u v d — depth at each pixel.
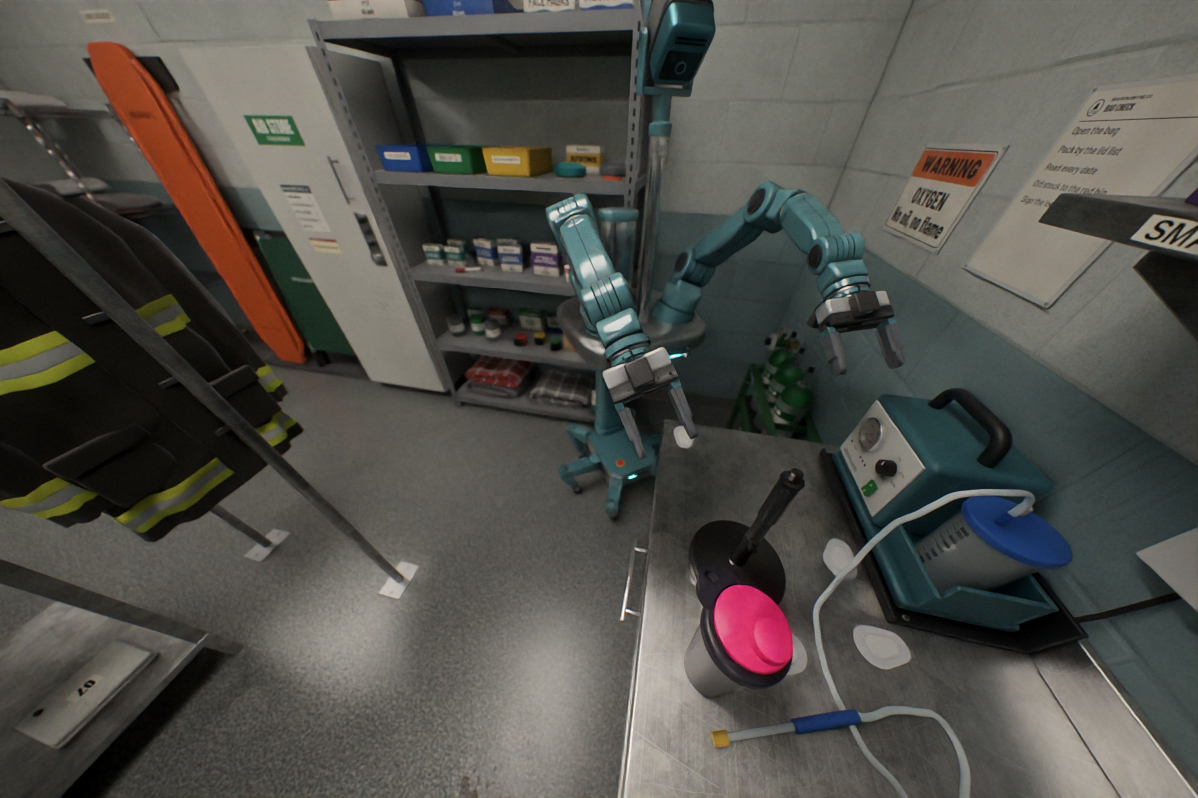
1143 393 0.431
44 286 0.619
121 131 1.934
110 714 0.921
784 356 1.398
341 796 0.939
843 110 1.250
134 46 1.630
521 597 1.349
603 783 0.966
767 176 1.426
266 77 1.269
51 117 1.972
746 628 0.333
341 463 1.873
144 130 1.802
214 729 1.039
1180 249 0.264
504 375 2.078
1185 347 0.402
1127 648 0.412
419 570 1.425
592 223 0.529
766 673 0.308
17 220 0.468
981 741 0.423
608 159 1.512
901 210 0.952
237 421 0.750
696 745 0.416
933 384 0.759
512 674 1.157
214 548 1.485
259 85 1.292
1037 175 0.596
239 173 1.945
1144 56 0.480
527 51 1.329
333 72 1.179
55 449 0.666
